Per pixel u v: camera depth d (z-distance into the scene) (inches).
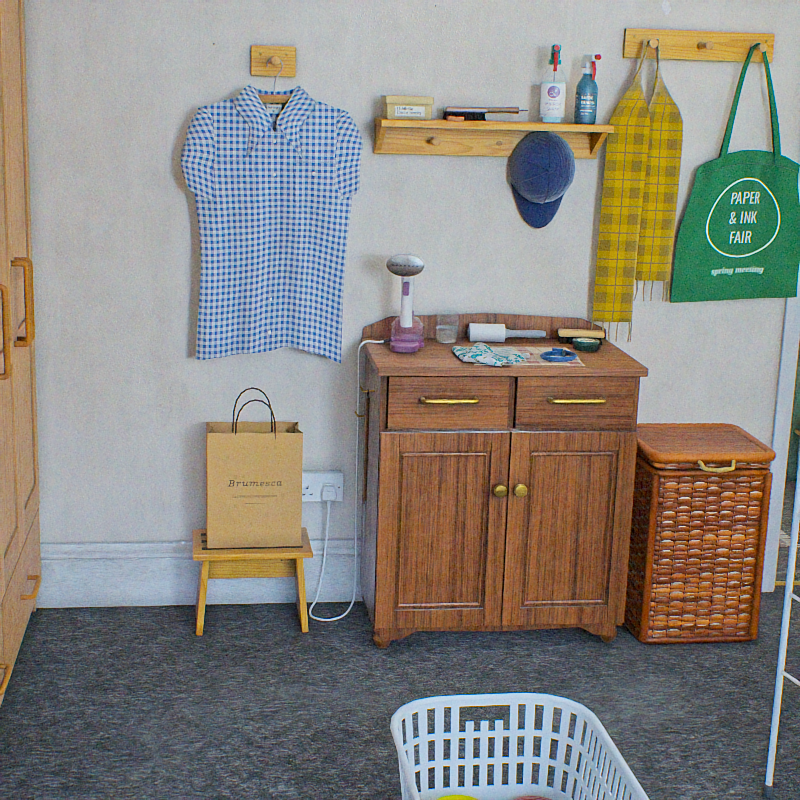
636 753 128.13
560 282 157.55
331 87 149.04
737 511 150.48
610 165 152.83
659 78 151.33
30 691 136.74
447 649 149.86
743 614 153.78
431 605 147.77
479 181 153.58
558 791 117.05
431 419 142.88
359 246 153.52
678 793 121.19
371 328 155.30
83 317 151.34
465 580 147.84
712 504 150.05
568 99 152.73
